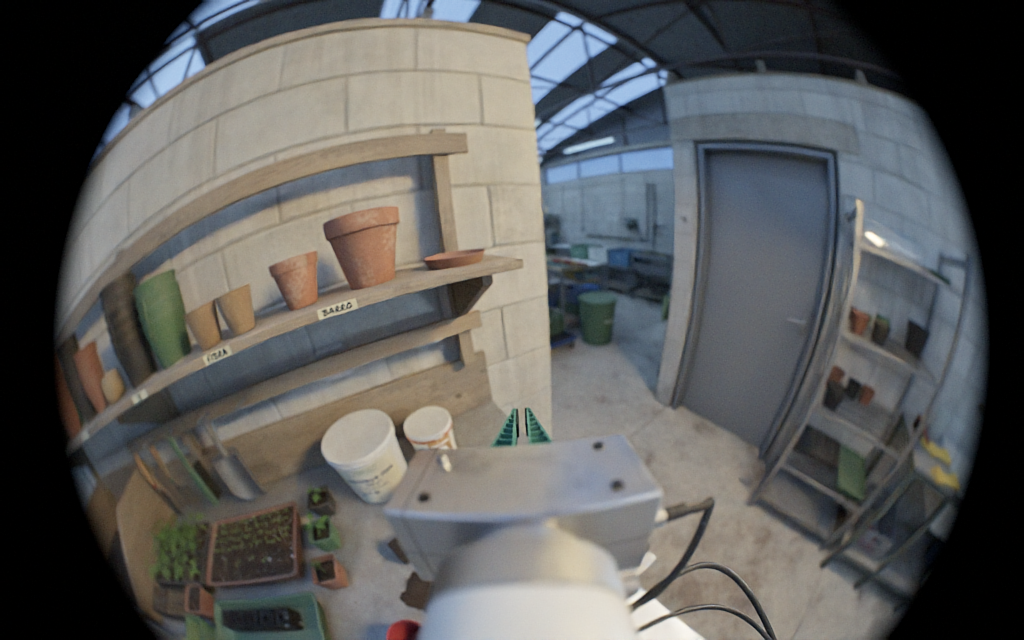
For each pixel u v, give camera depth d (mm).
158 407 241
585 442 146
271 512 436
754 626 64
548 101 3371
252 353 501
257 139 315
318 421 642
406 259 683
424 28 387
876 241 419
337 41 284
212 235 335
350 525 502
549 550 72
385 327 714
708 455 1530
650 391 2294
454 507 102
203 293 362
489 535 94
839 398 614
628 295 4978
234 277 416
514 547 73
